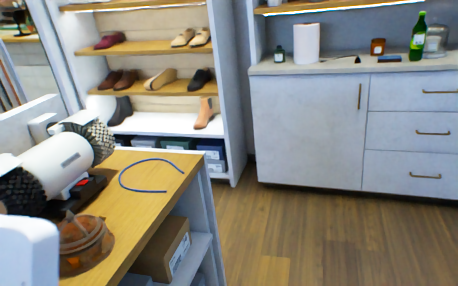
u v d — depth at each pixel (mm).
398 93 1838
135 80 2597
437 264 1738
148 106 2799
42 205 758
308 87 1960
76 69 2425
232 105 2336
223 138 2488
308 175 2232
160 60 2571
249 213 2205
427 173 1998
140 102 2803
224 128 2268
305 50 1945
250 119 2603
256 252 1908
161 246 975
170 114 2727
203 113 2455
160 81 2428
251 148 2722
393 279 1679
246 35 2316
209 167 2490
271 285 1710
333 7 1824
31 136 1018
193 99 2644
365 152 2045
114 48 2368
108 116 2759
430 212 2060
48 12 2263
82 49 2444
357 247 1871
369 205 2162
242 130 2591
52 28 2292
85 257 666
